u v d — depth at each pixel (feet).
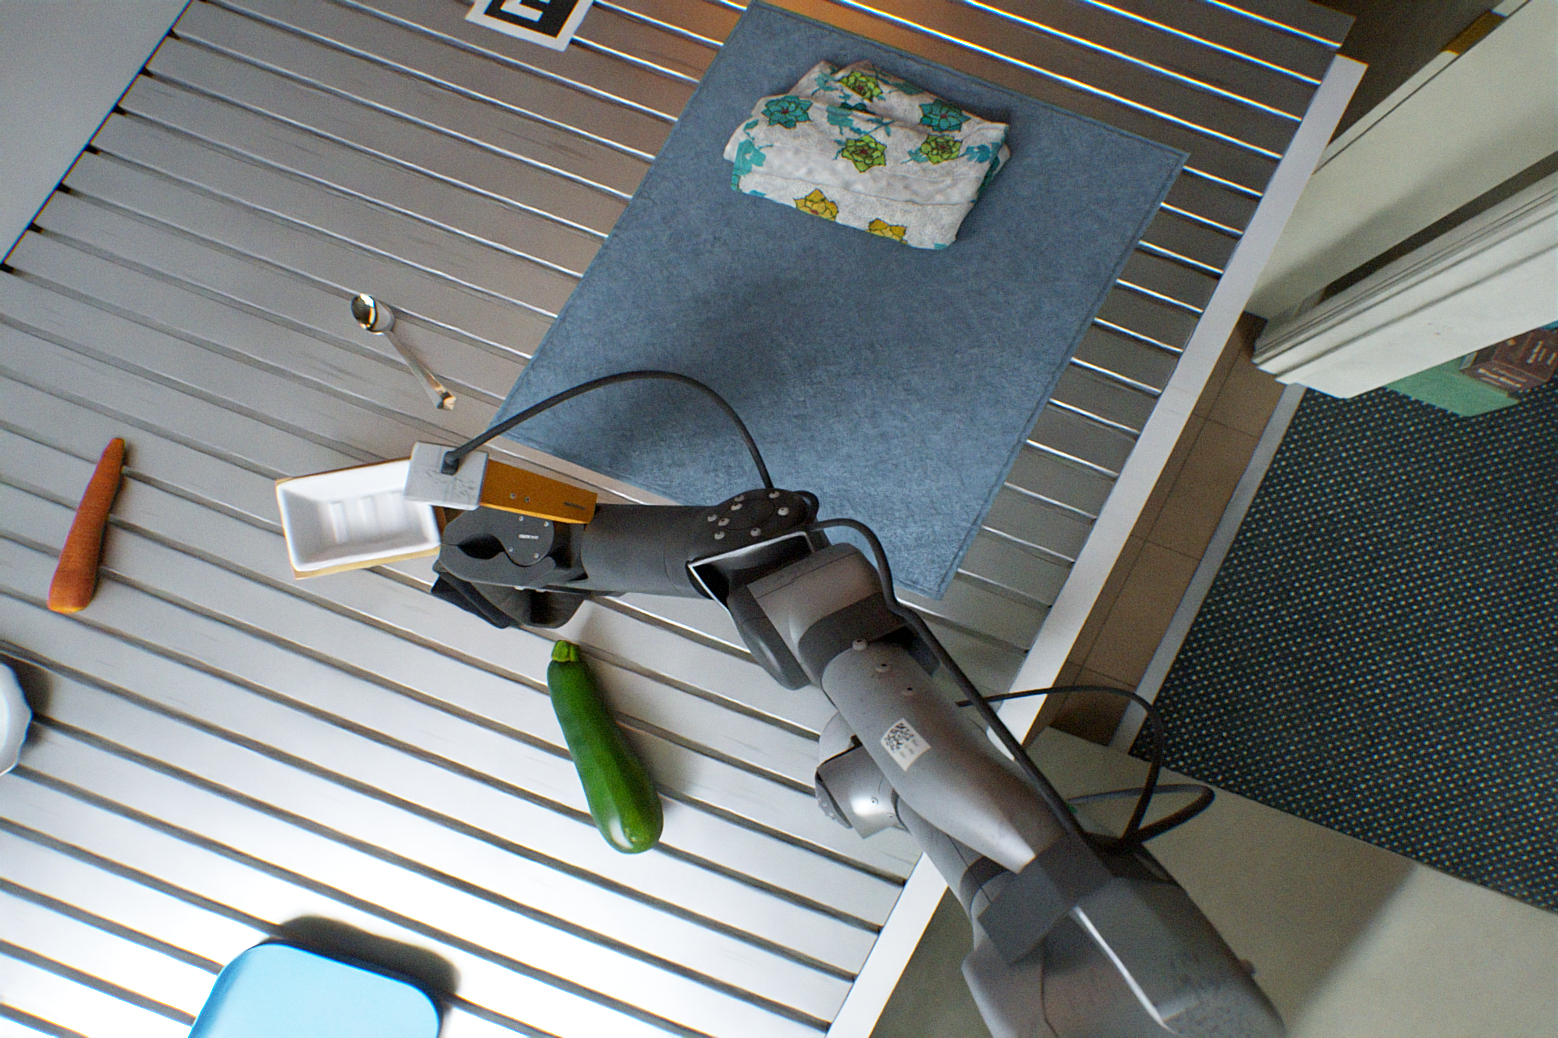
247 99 2.619
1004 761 1.009
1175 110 2.682
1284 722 5.318
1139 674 5.335
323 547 2.372
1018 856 0.927
